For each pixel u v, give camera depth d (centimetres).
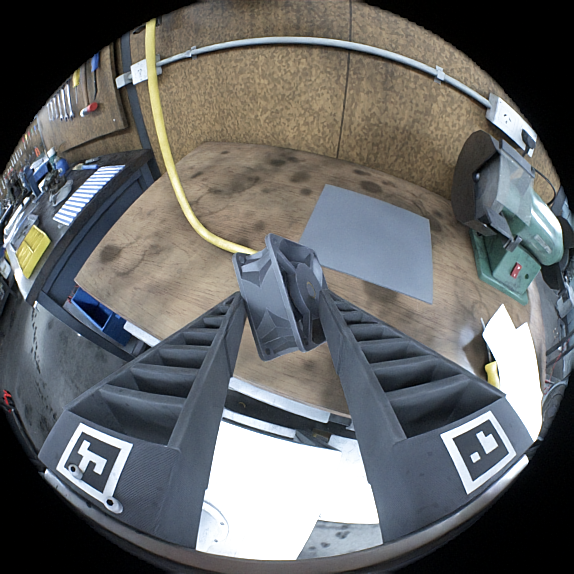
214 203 39.7
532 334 25.2
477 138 19.7
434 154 36.1
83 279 32.2
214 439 5.7
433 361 5.9
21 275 36.5
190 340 8.5
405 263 32.6
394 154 41.3
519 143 16.2
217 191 41.6
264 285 11.4
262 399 32.0
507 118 14.0
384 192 42.0
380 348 7.2
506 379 21.7
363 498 46.1
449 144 32.0
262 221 37.0
